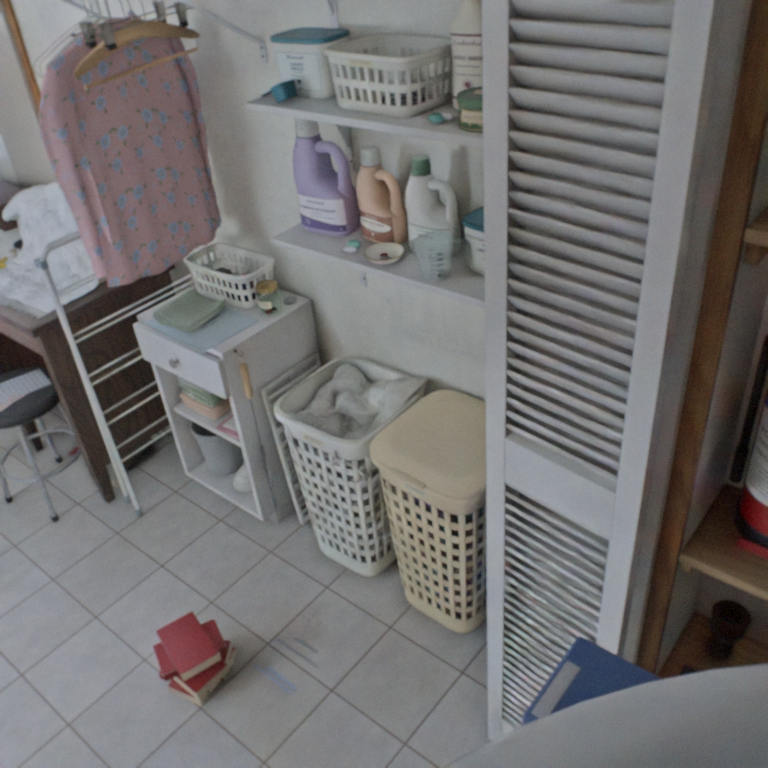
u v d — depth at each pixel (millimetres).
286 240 1920
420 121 1503
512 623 1581
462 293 1613
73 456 2968
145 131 2038
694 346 1083
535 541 1455
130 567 2461
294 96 1692
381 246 1807
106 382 2559
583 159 944
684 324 1035
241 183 2306
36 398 2506
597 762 258
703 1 741
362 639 2158
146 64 1892
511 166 1019
